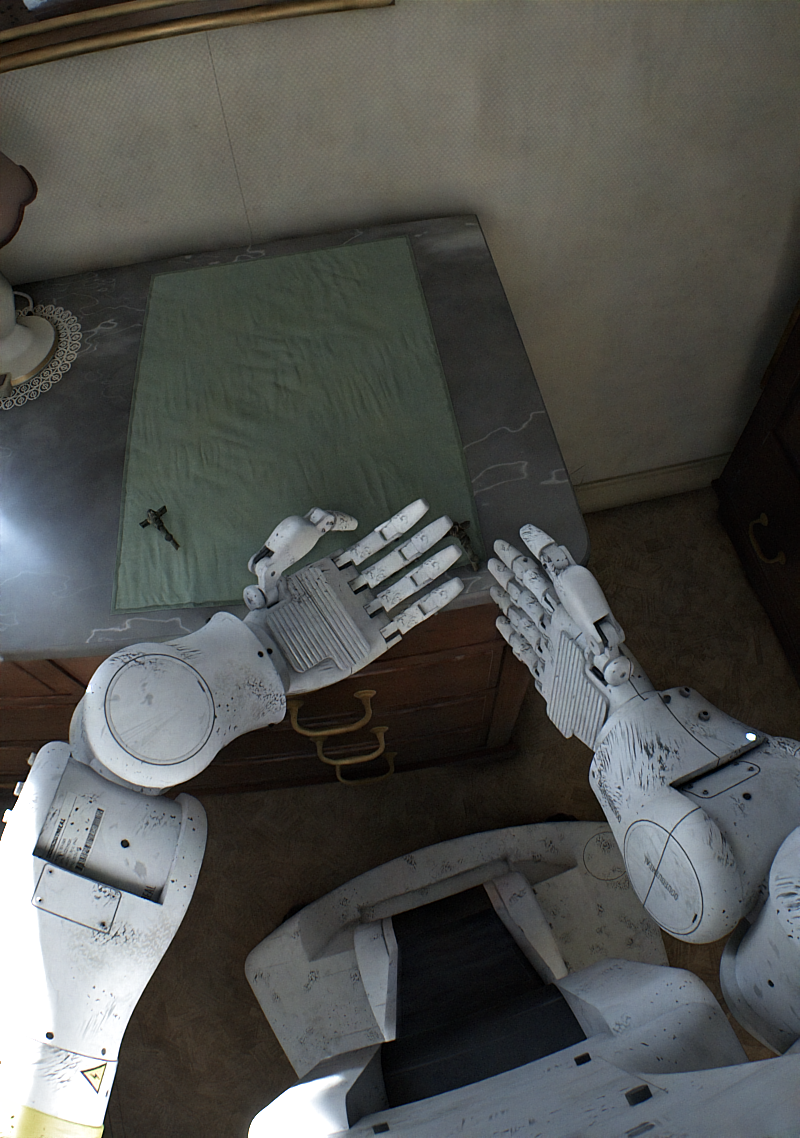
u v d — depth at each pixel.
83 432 0.676
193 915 1.007
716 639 1.342
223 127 0.764
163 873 0.285
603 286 1.061
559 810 1.137
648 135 0.872
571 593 0.369
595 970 0.310
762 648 1.319
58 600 0.553
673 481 1.534
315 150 0.810
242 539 0.595
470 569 0.574
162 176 0.793
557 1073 0.170
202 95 0.731
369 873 0.825
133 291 0.816
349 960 0.705
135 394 0.707
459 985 0.410
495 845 0.848
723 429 1.441
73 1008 0.215
